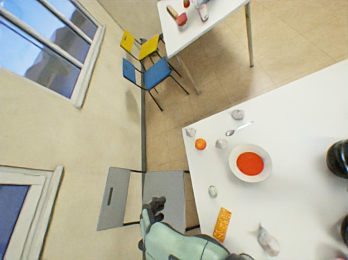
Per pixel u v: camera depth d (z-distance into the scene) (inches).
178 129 68.24
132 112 78.33
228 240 19.04
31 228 30.00
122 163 58.45
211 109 61.48
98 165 48.72
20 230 28.00
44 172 35.73
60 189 36.62
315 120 18.40
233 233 19.03
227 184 21.86
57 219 33.76
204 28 41.31
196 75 75.39
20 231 27.95
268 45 56.86
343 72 18.43
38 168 34.27
